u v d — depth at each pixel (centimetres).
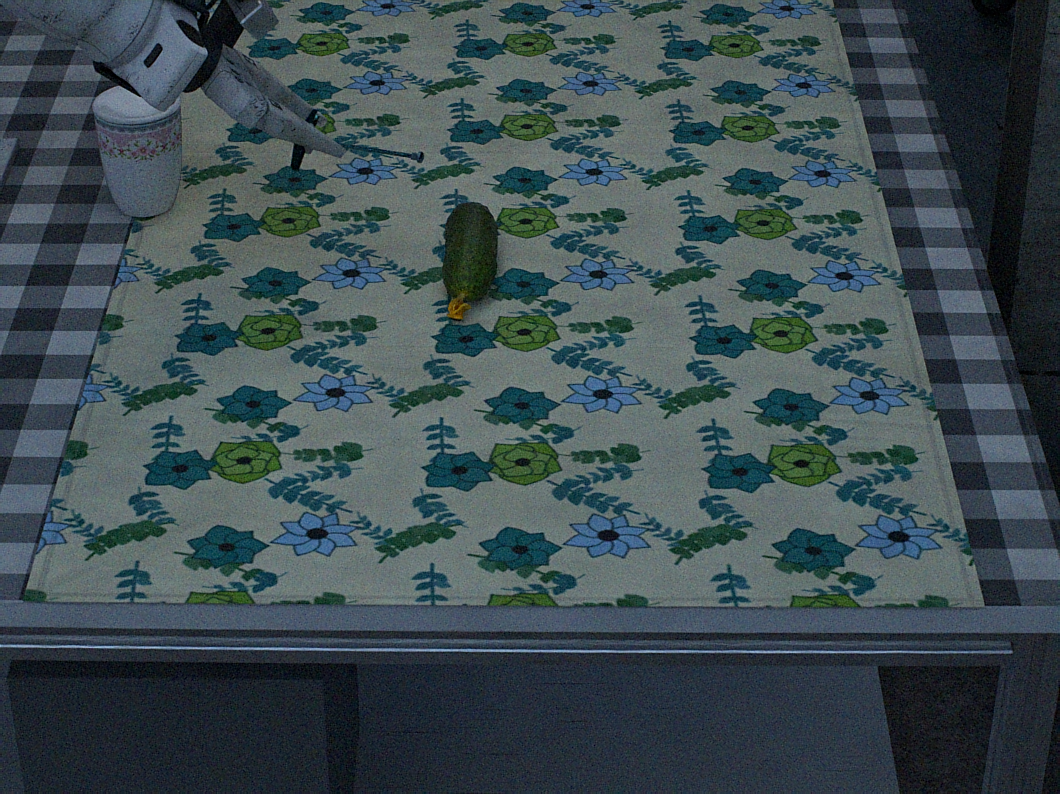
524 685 260.2
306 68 263.7
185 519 193.0
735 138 249.4
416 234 232.2
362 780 247.4
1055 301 288.6
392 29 272.3
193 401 207.6
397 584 185.9
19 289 223.8
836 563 188.0
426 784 246.9
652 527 192.1
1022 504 194.7
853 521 192.7
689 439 202.6
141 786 218.0
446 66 264.0
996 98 434.9
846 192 239.5
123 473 198.4
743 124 252.1
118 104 230.8
